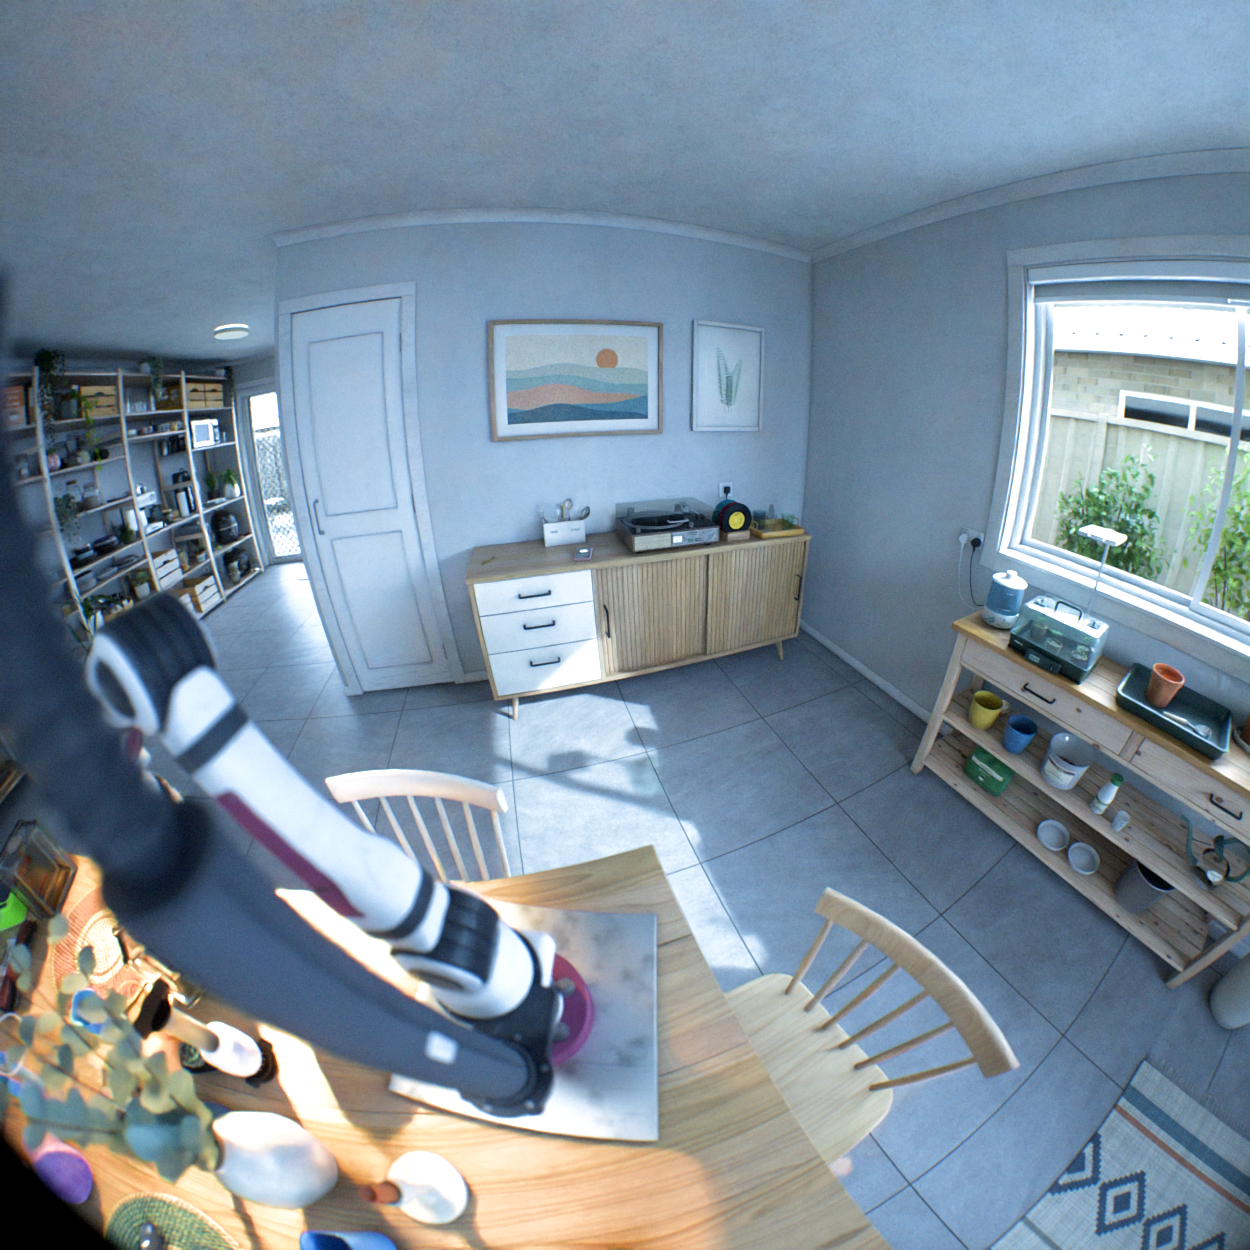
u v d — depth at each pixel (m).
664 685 2.183
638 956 0.400
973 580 1.552
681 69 0.707
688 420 2.186
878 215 1.508
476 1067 0.108
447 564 1.895
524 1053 0.170
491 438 1.821
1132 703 0.722
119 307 0.759
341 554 1.653
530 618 1.700
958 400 1.511
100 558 1.105
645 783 1.535
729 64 0.682
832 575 2.449
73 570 0.853
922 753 1.465
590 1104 0.194
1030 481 1.344
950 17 0.370
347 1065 0.148
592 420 1.978
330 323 1.342
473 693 2.005
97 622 1.004
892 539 1.978
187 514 2.153
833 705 1.996
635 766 1.623
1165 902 0.512
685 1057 0.267
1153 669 0.740
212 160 0.444
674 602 1.995
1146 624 0.861
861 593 2.226
